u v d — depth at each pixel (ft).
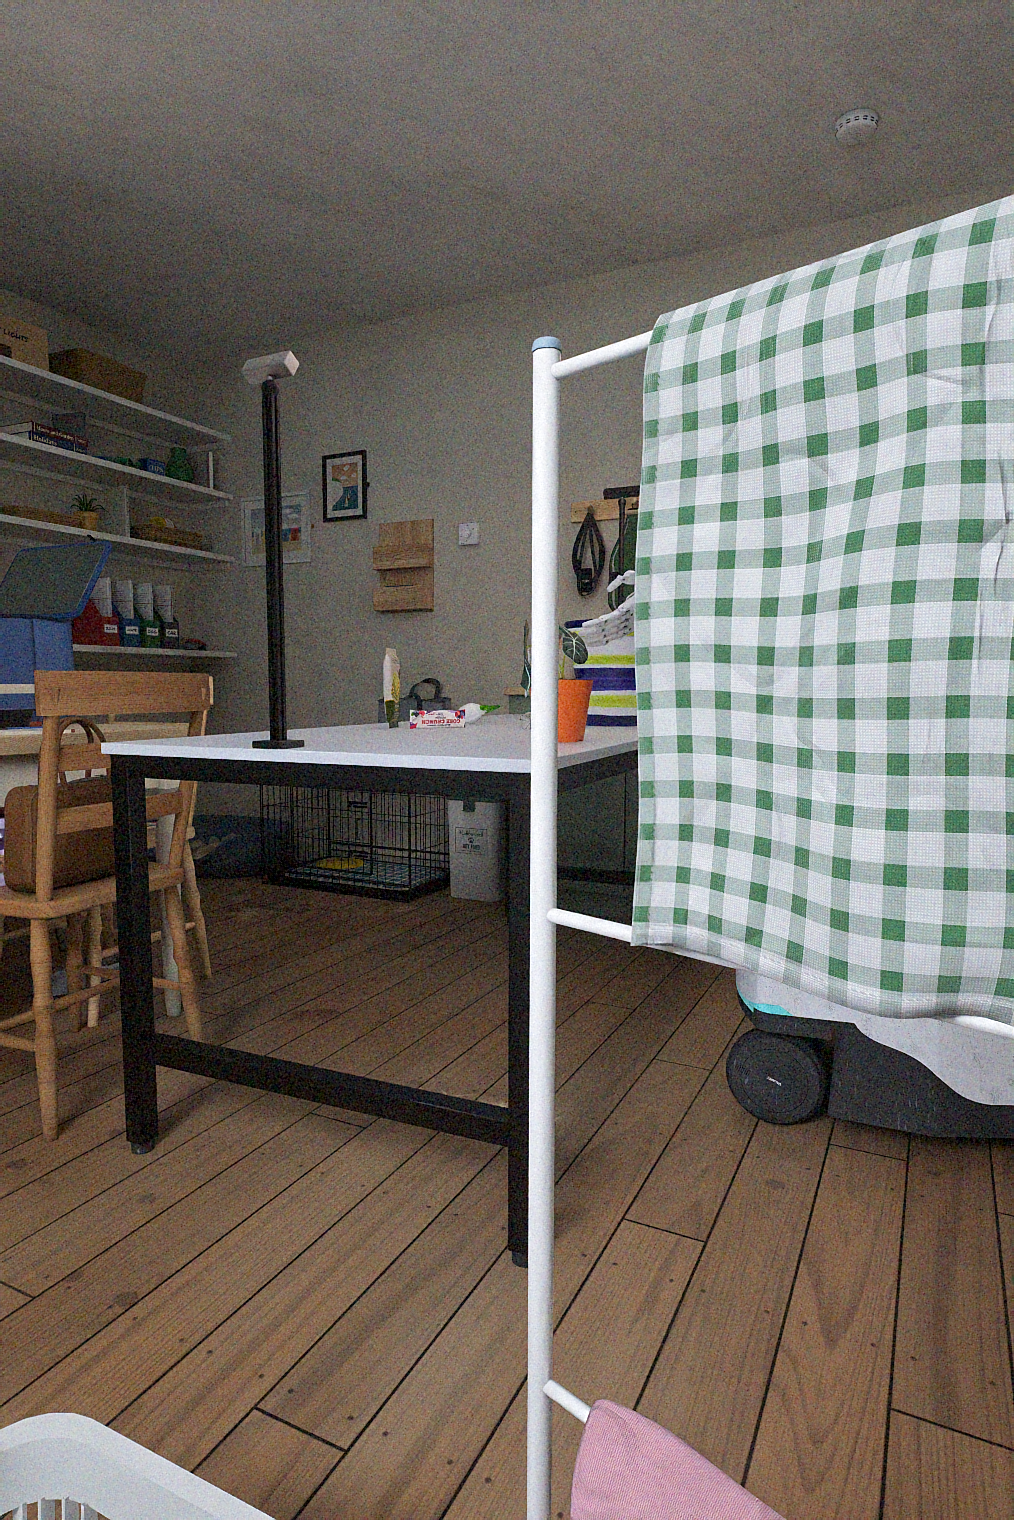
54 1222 4.589
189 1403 3.434
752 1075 5.603
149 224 9.995
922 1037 5.165
